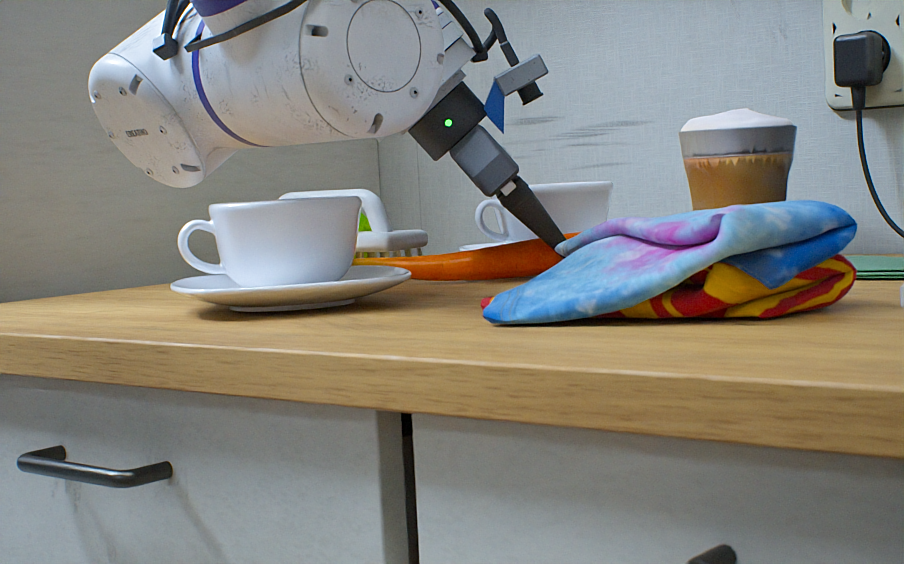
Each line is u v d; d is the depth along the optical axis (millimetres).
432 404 589
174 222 1213
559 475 576
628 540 557
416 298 883
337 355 625
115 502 782
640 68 1205
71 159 1131
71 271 1132
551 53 1265
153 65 848
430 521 626
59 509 820
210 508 728
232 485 714
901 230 1026
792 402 480
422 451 626
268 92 774
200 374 688
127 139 896
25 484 841
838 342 571
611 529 562
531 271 989
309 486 676
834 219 675
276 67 758
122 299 1004
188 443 735
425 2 781
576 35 1245
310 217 821
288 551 691
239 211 815
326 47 737
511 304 704
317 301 819
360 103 752
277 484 692
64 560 821
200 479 731
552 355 577
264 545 702
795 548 509
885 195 1072
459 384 578
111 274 1162
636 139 1214
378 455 645
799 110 1112
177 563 750
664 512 544
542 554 586
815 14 1096
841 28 1073
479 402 572
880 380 470
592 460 565
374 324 738
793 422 481
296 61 742
